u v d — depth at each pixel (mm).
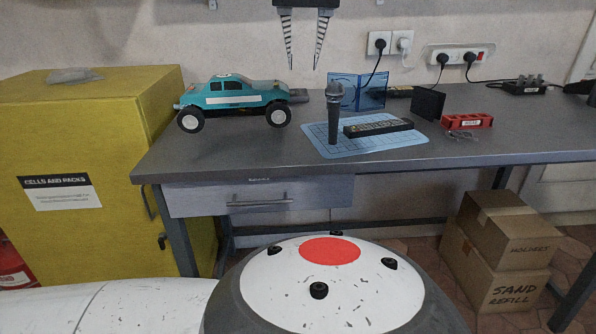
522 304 1239
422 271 112
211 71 1159
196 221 1222
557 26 1157
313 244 114
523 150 713
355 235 1631
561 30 1166
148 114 836
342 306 86
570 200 1760
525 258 1134
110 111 775
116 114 780
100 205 920
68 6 1021
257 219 1546
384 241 1643
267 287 97
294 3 498
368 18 1100
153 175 668
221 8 1053
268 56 1145
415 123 871
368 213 1573
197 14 1058
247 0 1046
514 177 1515
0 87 887
